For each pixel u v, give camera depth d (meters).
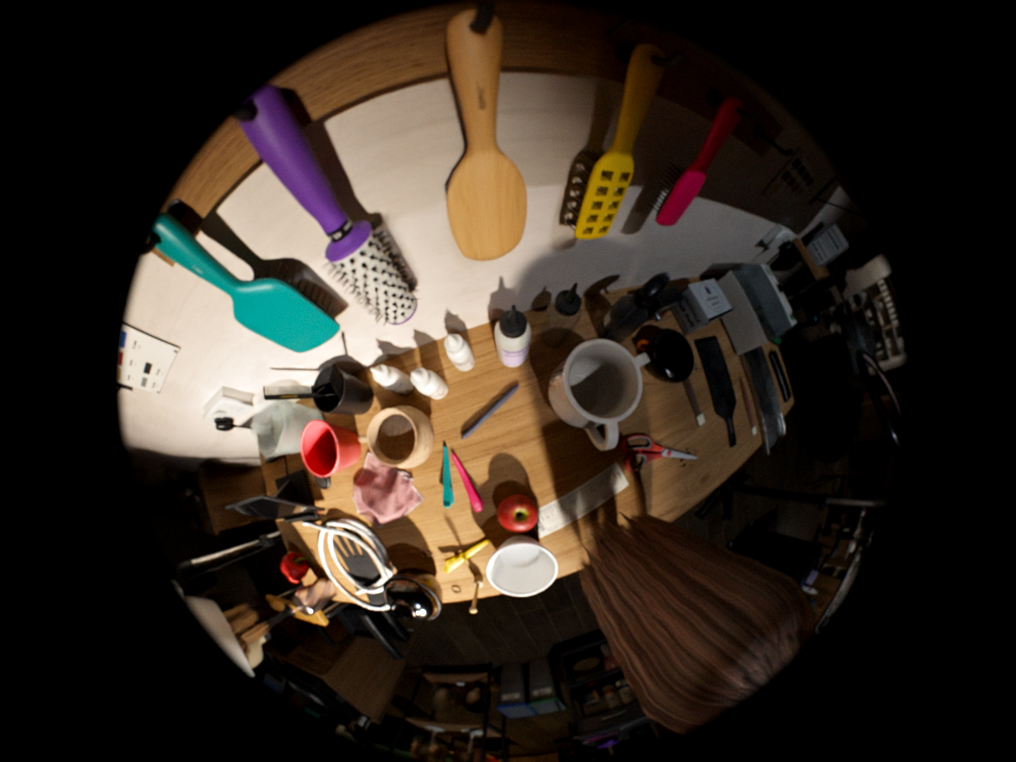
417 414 0.360
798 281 1.347
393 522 0.381
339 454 0.316
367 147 0.087
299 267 0.156
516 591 0.300
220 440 0.351
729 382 0.445
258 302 0.114
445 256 0.250
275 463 0.389
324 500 0.381
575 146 0.136
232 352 0.175
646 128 0.107
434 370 0.443
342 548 0.358
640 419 0.430
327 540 0.359
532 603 1.076
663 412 0.433
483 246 0.192
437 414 0.427
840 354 0.976
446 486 0.383
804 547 0.435
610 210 0.179
